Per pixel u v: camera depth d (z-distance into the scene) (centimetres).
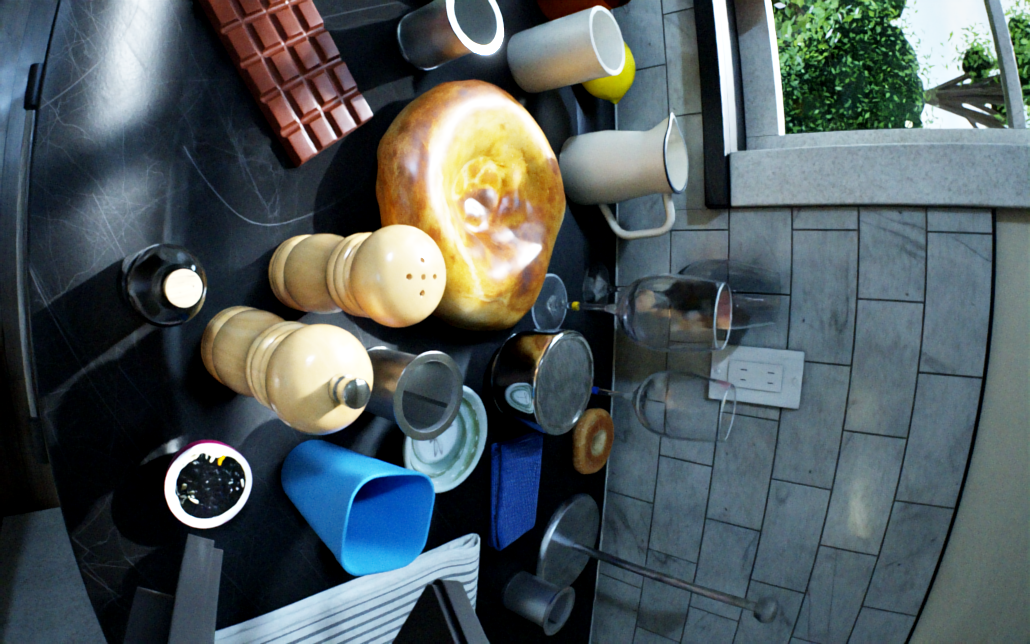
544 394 40.8
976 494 35.2
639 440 63.7
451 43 32.7
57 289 19.4
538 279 44.6
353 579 34.8
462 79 41.2
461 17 35.8
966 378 36.5
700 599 57.2
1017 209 32.3
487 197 42.2
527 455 49.7
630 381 64.5
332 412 19.2
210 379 26.5
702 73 52.8
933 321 39.1
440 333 41.1
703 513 57.4
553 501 56.8
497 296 39.7
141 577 22.3
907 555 39.5
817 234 47.4
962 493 35.9
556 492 57.2
